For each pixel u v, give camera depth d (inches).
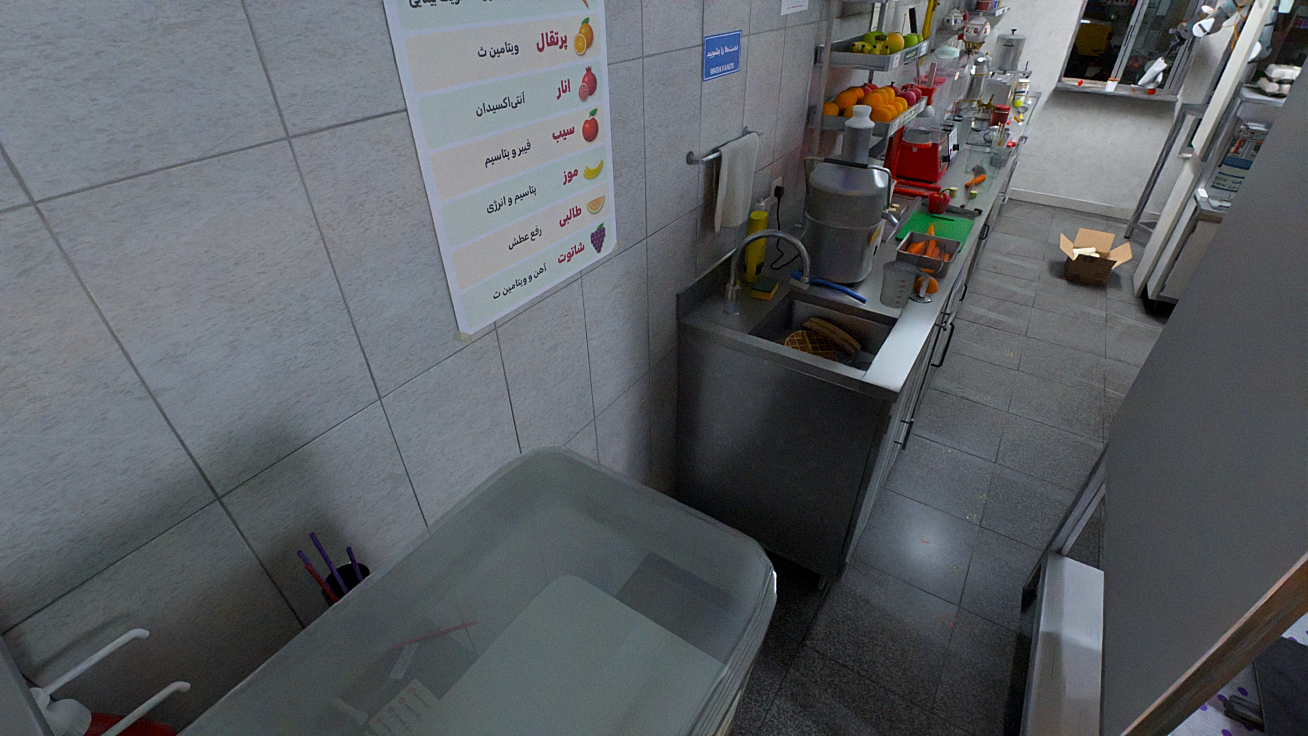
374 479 37.75
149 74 21.93
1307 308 31.00
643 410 67.52
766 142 73.05
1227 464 34.20
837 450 63.60
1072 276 151.45
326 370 32.50
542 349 48.35
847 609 75.62
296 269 29.33
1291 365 30.79
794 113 77.77
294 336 30.33
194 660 30.86
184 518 28.30
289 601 34.99
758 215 71.13
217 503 29.50
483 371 43.27
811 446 65.40
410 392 38.09
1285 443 28.93
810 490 68.85
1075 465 96.26
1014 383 115.23
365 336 33.94
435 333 38.30
